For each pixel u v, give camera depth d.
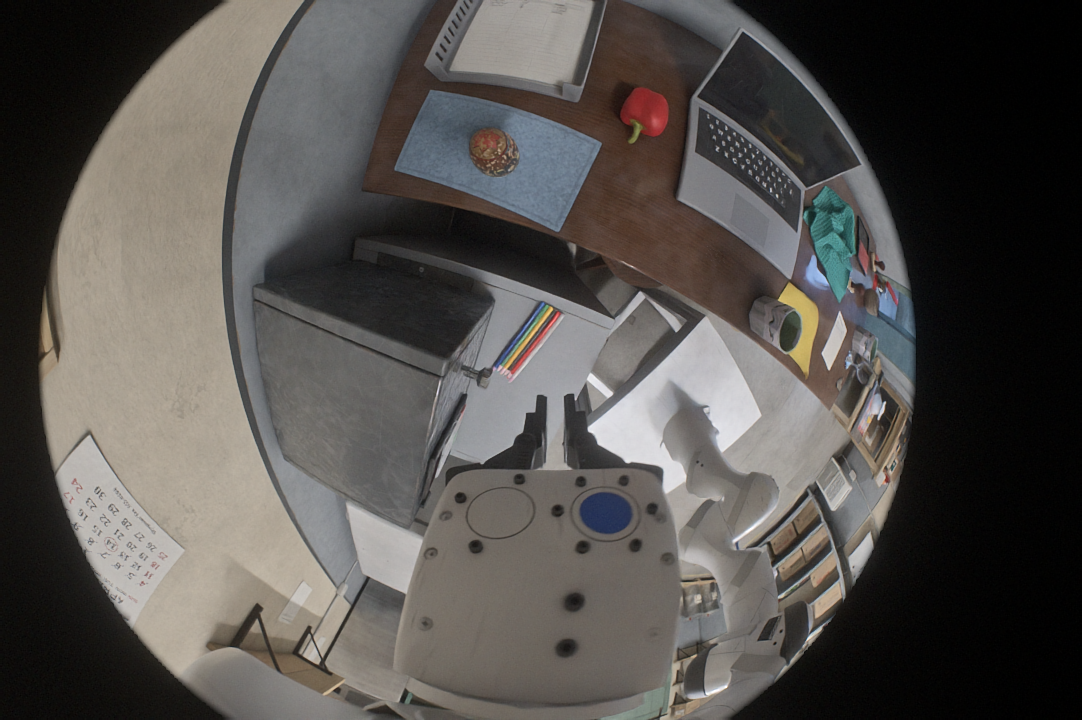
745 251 0.302
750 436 1.121
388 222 0.620
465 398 0.526
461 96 0.319
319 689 0.272
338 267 0.436
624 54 0.206
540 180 0.364
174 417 0.206
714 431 0.508
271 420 0.440
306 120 0.244
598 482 0.098
